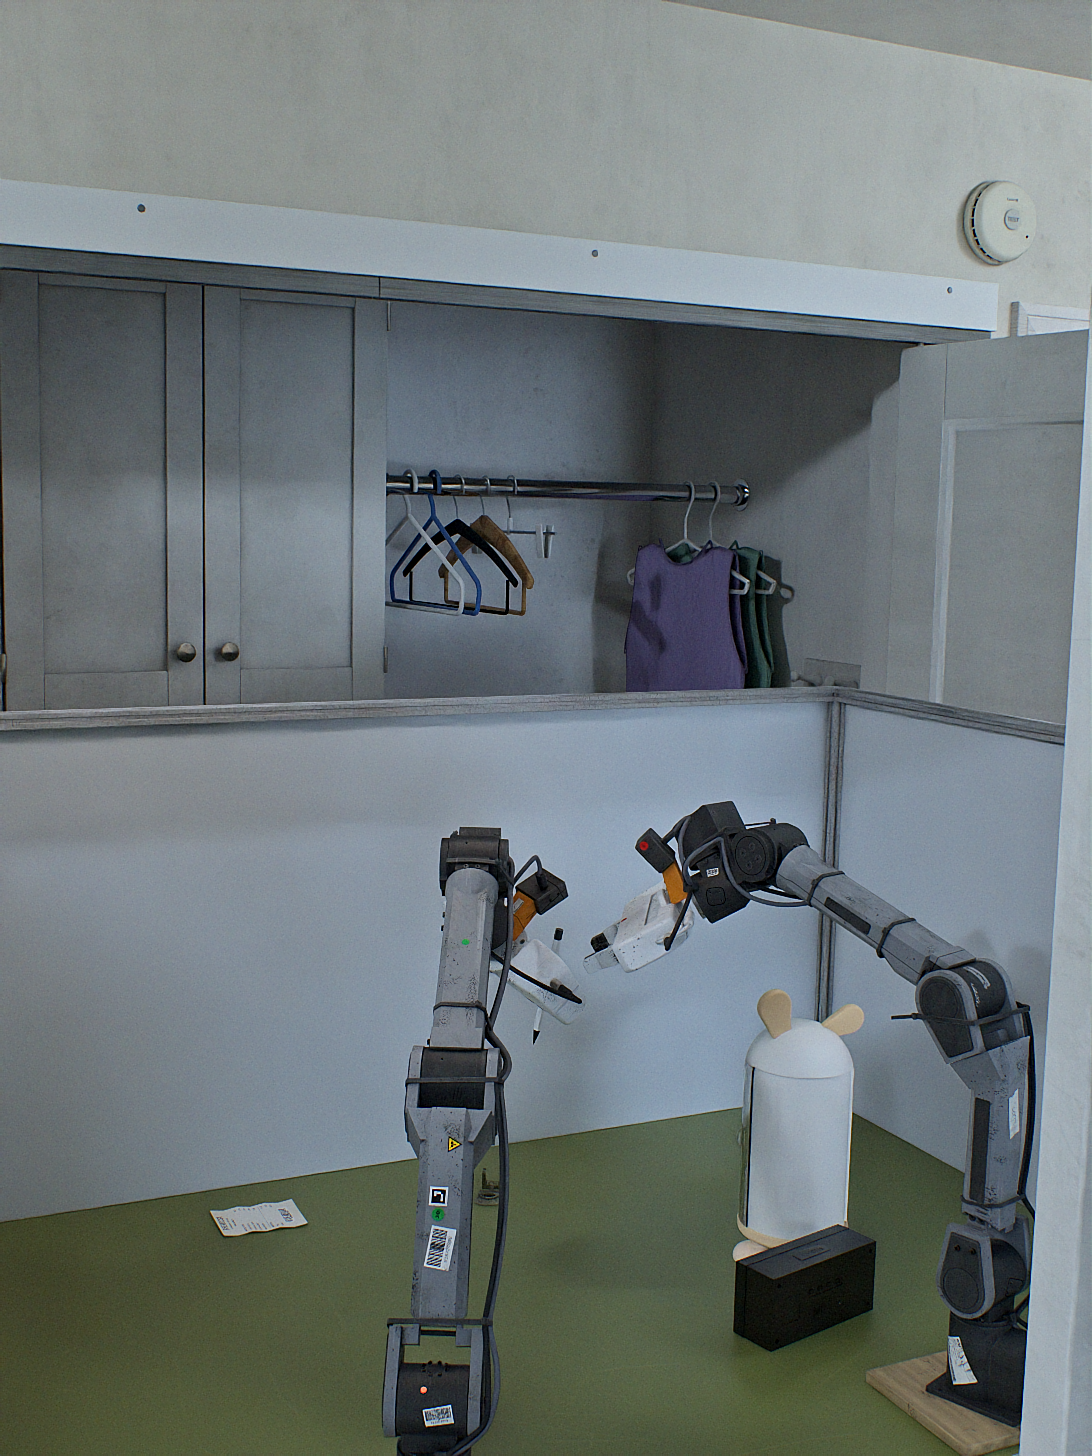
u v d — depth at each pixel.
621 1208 2.165
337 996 2.237
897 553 2.543
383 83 2.130
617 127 2.286
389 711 2.199
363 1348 1.787
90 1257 1.988
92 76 1.969
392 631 3.215
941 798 2.321
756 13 2.342
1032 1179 2.181
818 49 2.416
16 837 2.029
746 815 2.485
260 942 2.181
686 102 2.329
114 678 2.604
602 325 3.338
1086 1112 0.610
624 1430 1.636
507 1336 1.820
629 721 2.379
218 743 2.124
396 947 2.265
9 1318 1.833
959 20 2.350
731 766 2.462
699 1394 1.707
